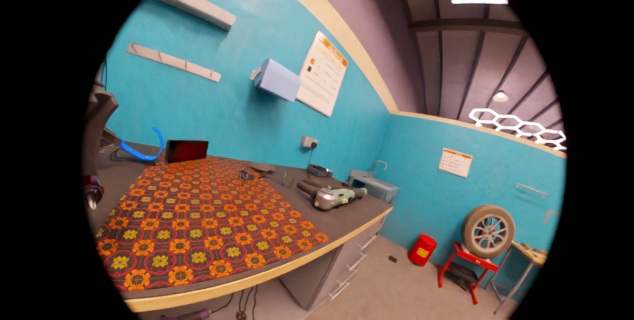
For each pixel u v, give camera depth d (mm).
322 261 519
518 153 924
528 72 1138
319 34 865
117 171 164
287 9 637
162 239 129
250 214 315
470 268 1111
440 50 2389
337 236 351
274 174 737
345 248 499
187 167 394
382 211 670
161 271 89
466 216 1208
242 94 685
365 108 1649
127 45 183
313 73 962
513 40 929
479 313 540
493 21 903
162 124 429
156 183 230
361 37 1213
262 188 497
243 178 502
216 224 229
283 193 529
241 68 626
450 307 714
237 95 667
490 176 1191
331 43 972
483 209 1002
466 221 1139
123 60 197
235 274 151
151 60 295
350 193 606
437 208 1638
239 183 461
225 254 175
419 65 3241
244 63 626
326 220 425
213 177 418
